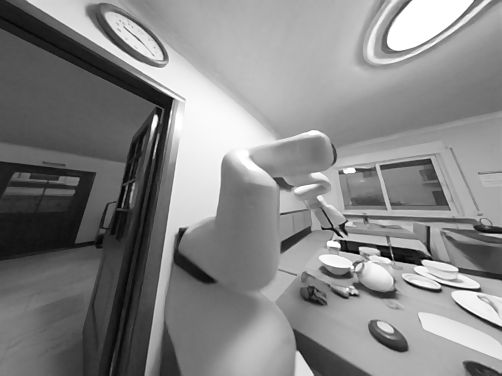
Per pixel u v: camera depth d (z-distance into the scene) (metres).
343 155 2.685
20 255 2.362
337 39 0.927
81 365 0.737
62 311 1.112
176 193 0.780
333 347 0.298
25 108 1.559
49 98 1.416
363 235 1.554
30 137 2.228
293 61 1.069
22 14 0.472
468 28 0.875
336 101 1.497
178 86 0.905
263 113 1.686
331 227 0.545
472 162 1.766
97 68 0.656
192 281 0.181
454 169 1.841
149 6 0.764
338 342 0.308
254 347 0.102
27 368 0.726
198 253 0.150
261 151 0.214
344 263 0.642
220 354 0.101
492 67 1.132
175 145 0.810
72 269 1.833
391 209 2.154
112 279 0.731
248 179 0.151
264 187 0.151
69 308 1.144
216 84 1.206
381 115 1.748
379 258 0.606
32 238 2.491
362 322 0.359
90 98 1.421
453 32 0.895
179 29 0.866
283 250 1.616
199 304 0.144
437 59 1.064
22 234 2.424
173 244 0.724
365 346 0.299
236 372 0.092
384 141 2.348
